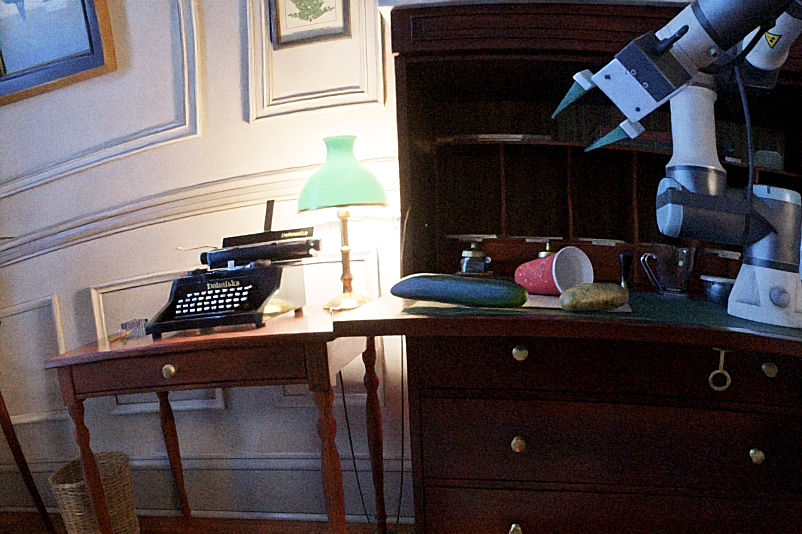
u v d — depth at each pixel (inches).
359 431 69.59
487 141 43.07
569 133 48.27
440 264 49.39
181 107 52.38
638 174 49.20
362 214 57.50
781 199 24.93
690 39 16.85
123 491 66.31
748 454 45.60
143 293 64.28
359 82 49.94
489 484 50.49
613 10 29.78
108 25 47.14
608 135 23.08
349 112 51.90
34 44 48.65
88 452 52.77
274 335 43.62
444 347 45.38
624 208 48.59
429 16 31.68
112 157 55.16
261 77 50.02
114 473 64.03
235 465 73.02
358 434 69.79
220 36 47.82
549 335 26.06
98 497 54.78
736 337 24.58
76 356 46.40
